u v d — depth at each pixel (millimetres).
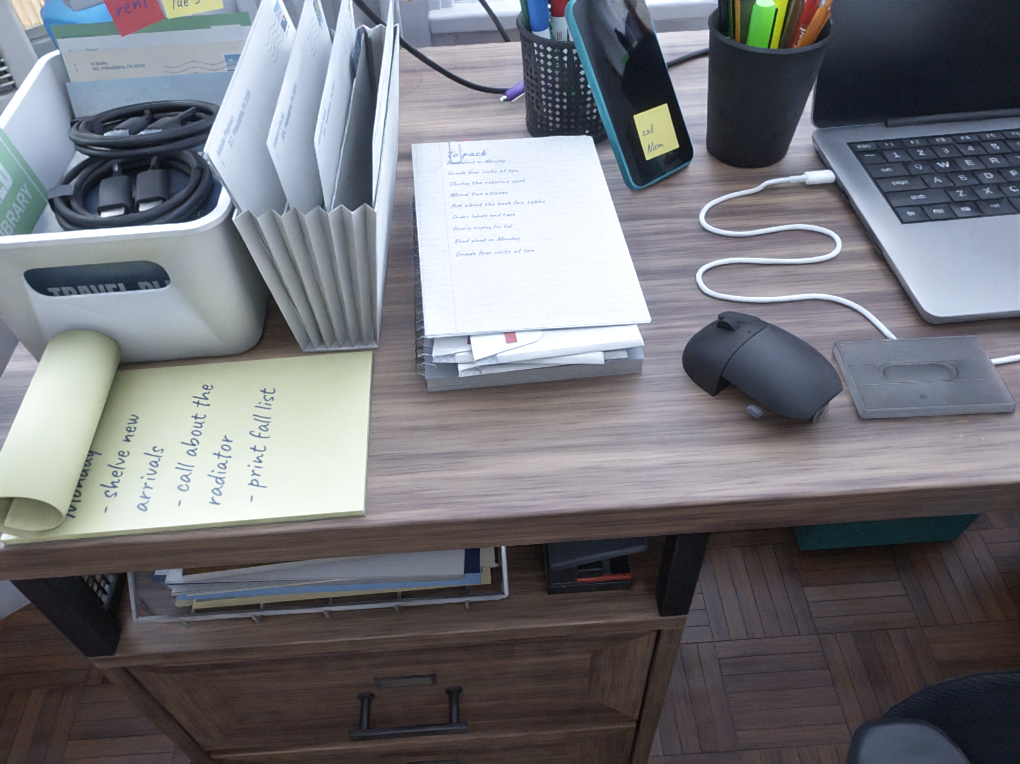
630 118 642
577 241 560
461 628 609
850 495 462
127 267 495
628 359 518
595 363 494
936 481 463
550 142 645
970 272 561
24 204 545
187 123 592
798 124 720
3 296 491
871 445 482
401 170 694
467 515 459
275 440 493
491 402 515
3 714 1148
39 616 1247
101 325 516
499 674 686
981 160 652
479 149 636
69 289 506
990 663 1146
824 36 626
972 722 679
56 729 1131
